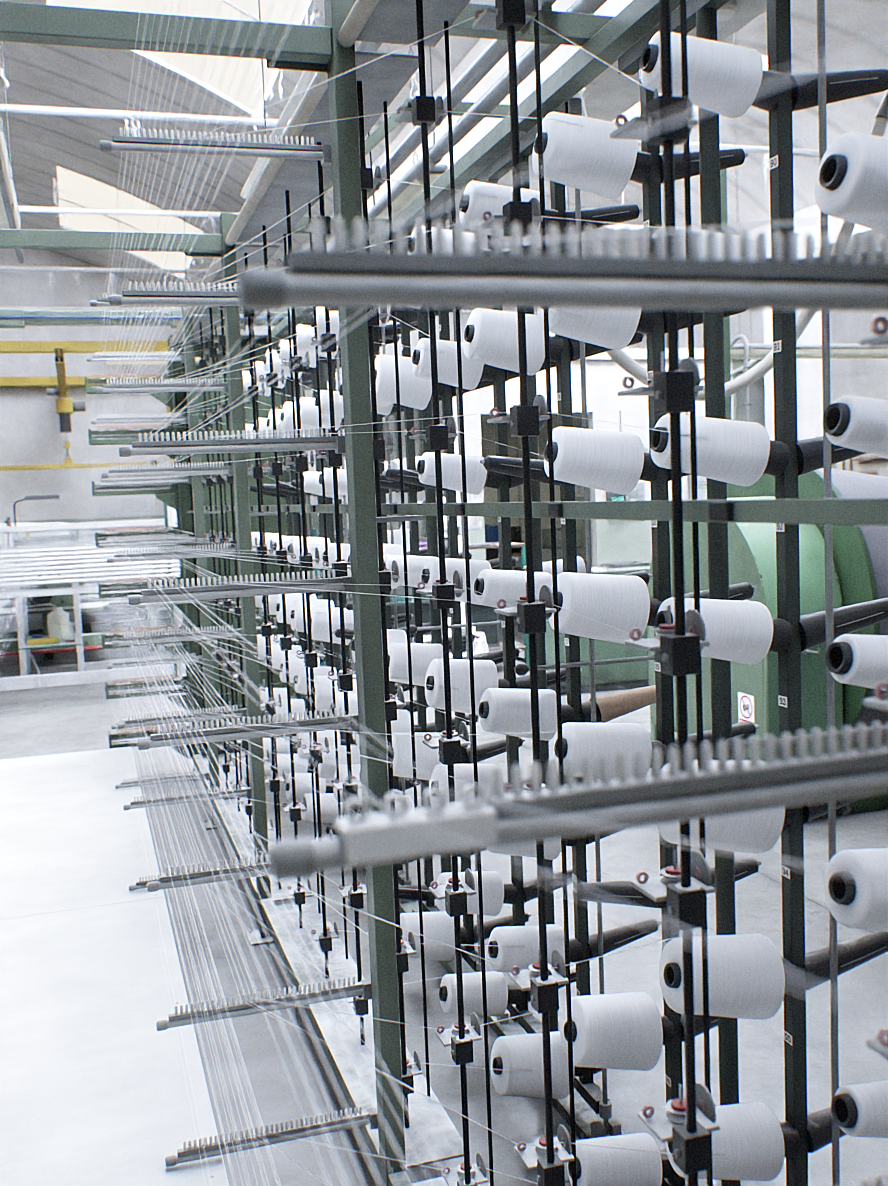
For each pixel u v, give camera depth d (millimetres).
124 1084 2506
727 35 4436
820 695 4806
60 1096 2465
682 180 10562
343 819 565
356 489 2127
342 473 3973
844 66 8014
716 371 1894
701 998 1692
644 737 2097
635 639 1234
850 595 4778
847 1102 1334
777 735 4756
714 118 1862
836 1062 1708
